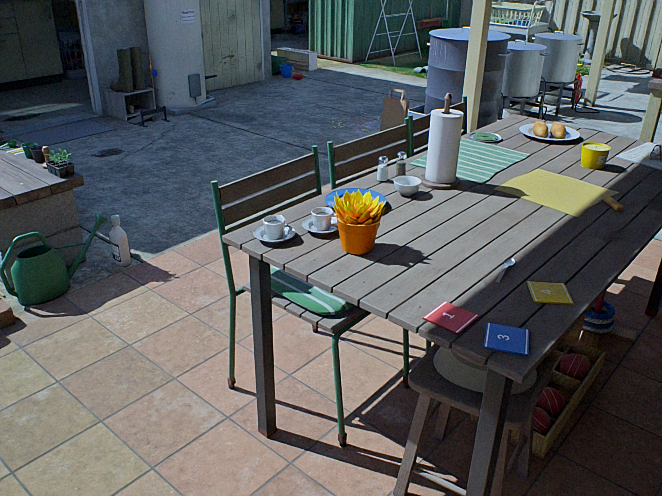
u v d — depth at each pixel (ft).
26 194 8.864
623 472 6.223
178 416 6.862
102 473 6.116
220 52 20.470
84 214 11.691
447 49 13.901
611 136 8.504
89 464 6.216
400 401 7.143
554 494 5.968
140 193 12.663
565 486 6.057
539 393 5.112
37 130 16.548
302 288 6.343
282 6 32.276
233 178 13.507
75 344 8.020
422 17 28.438
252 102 19.557
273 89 21.220
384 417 6.902
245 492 5.943
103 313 8.684
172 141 15.820
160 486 5.988
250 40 21.279
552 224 5.871
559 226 5.822
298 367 7.674
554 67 18.178
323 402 7.108
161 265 9.956
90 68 17.307
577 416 6.954
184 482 6.037
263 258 5.234
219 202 6.164
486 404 4.319
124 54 16.722
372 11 25.609
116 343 8.056
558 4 27.651
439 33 14.351
